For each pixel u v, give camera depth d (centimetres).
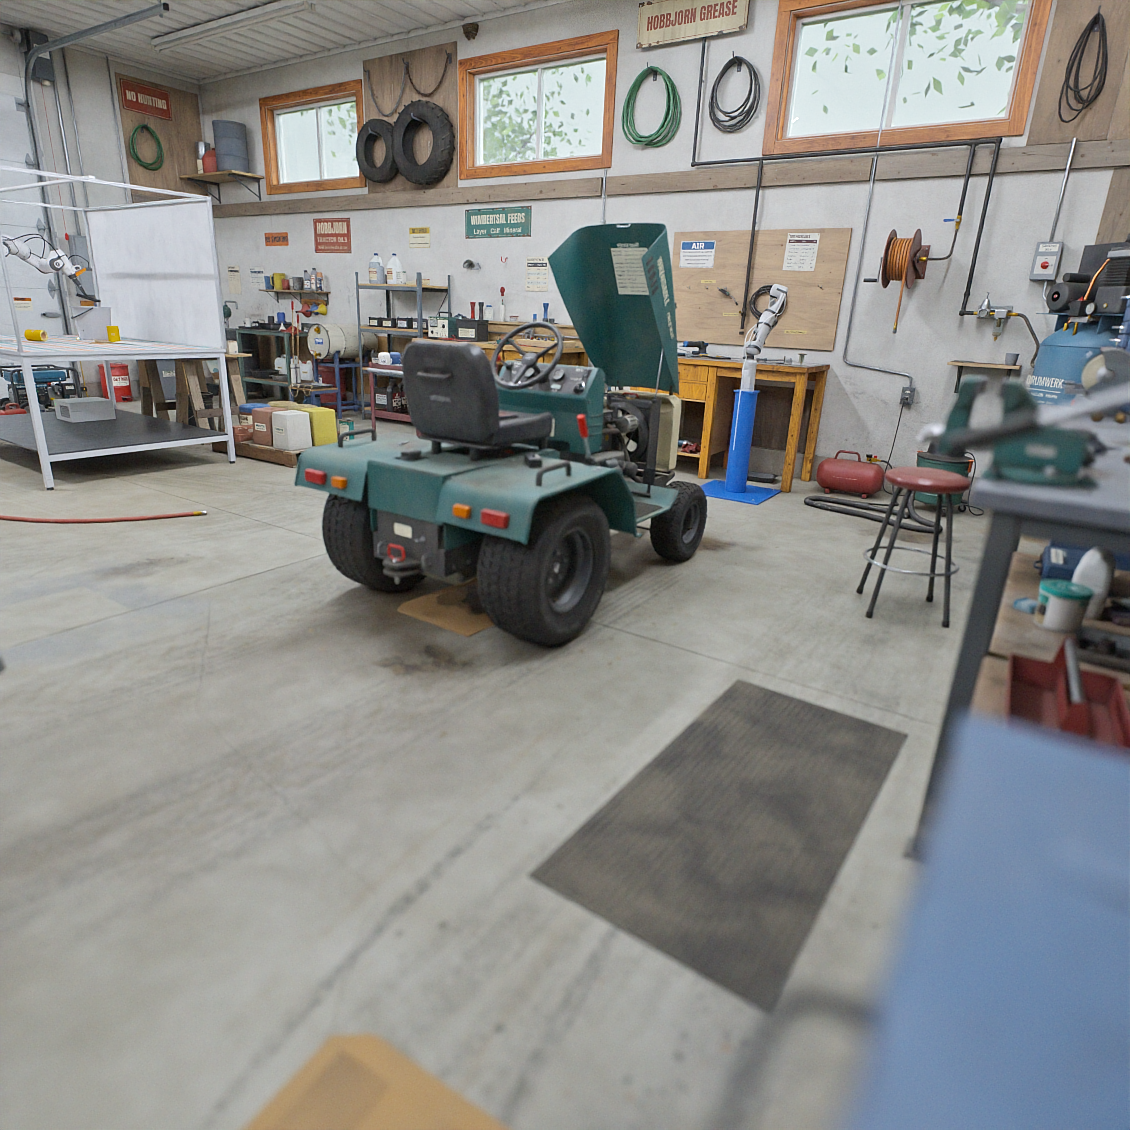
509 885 160.6
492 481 250.4
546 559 249.8
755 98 533.8
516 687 244.8
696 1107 117.1
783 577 360.1
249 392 969.9
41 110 756.5
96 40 753.4
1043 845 45.9
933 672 267.6
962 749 56.0
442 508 251.4
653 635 288.9
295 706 227.9
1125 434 232.2
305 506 449.8
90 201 810.2
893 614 319.7
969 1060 32.2
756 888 162.1
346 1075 119.4
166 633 273.5
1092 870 43.6
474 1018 130.2
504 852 170.3
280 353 910.4
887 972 36.4
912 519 477.7
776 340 571.6
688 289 601.0
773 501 510.0
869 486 521.6
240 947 142.5
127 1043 123.4
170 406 656.9
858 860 172.4
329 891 157.0
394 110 720.7
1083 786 52.0
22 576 322.0
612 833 177.4
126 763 196.9
